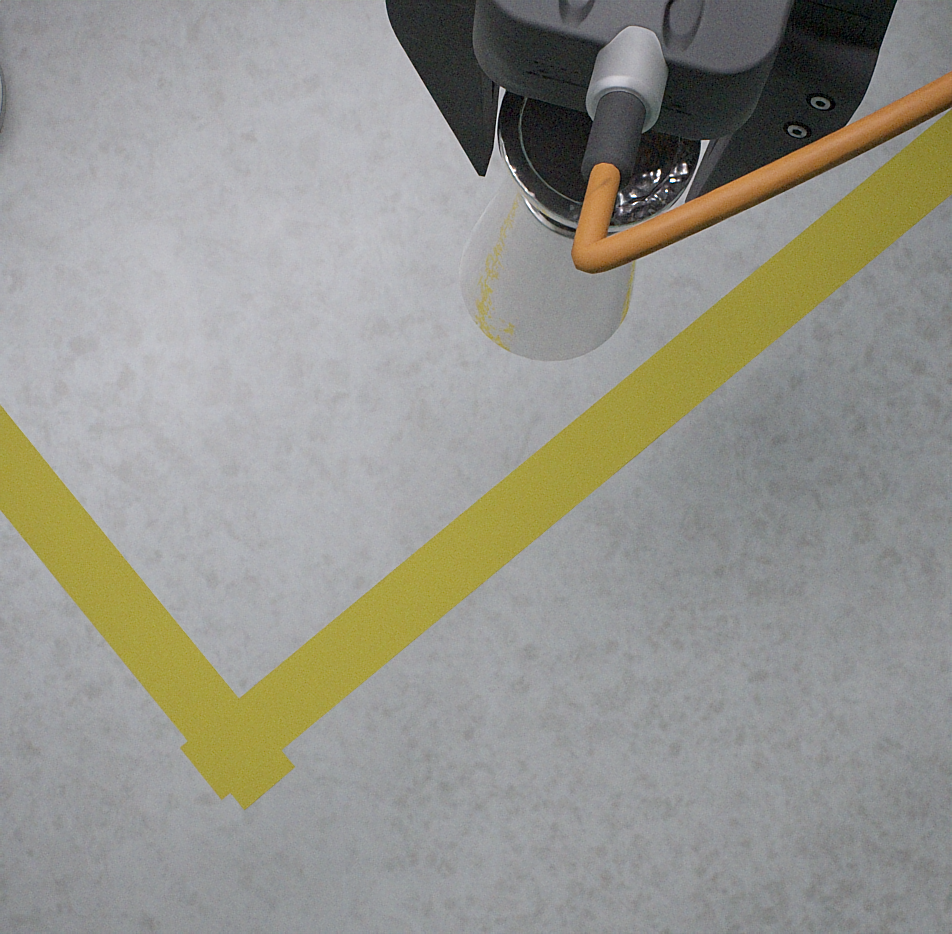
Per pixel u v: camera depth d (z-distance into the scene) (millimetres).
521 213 520
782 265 772
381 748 766
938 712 767
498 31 344
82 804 764
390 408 769
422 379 770
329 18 774
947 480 770
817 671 768
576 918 764
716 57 338
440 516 768
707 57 338
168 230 771
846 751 767
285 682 766
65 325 769
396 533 768
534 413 770
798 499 770
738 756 766
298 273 771
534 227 519
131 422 769
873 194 773
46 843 764
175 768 765
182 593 767
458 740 766
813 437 770
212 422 769
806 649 768
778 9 341
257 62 773
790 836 766
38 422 768
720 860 765
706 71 338
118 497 768
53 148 771
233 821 764
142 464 768
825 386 771
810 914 765
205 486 768
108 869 763
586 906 764
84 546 767
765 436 770
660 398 770
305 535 768
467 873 764
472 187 772
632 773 766
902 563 769
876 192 773
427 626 767
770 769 766
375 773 765
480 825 765
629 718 767
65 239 770
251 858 764
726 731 767
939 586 769
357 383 770
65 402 769
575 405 770
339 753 765
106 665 766
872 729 767
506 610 767
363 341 770
